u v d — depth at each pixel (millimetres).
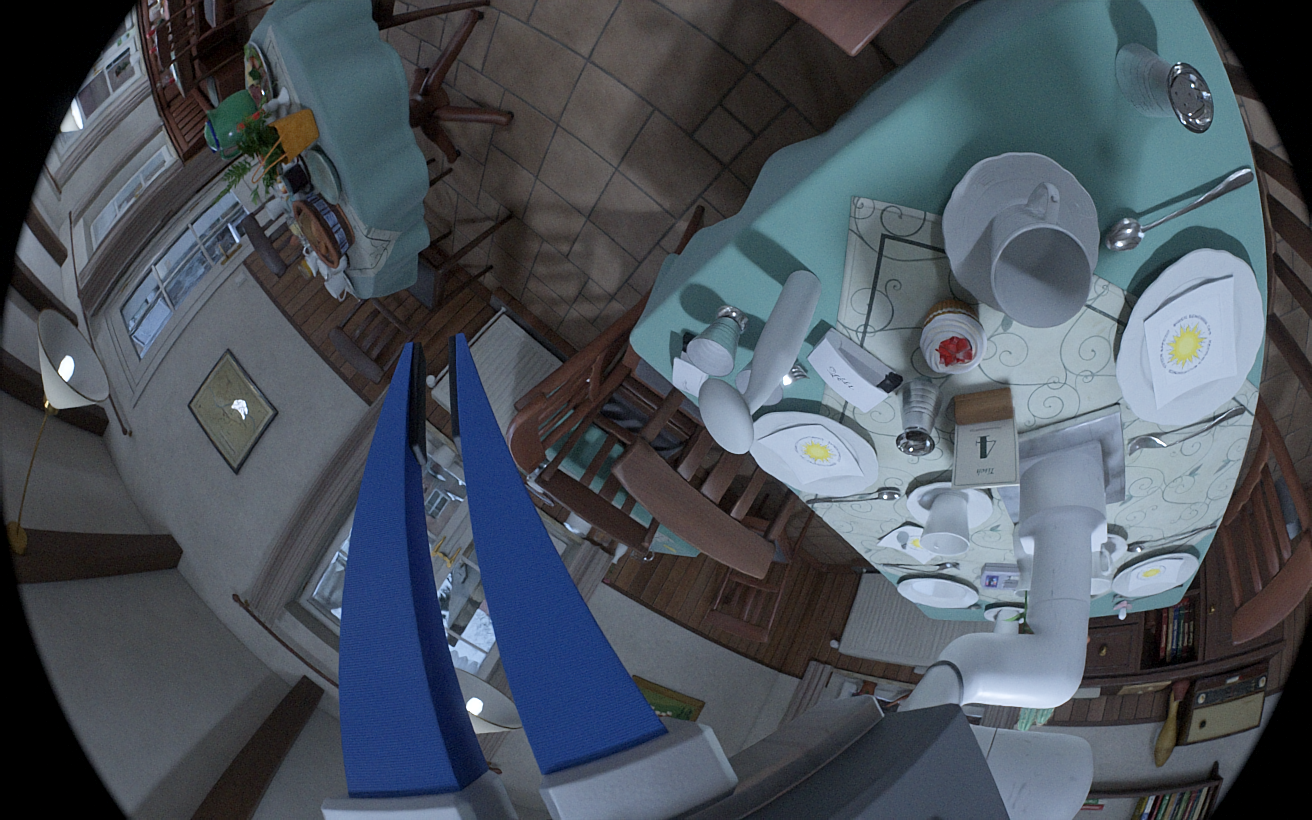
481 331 1951
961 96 154
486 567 50
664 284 570
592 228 1397
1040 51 87
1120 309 169
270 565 1100
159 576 580
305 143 436
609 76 852
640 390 1351
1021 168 156
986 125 159
